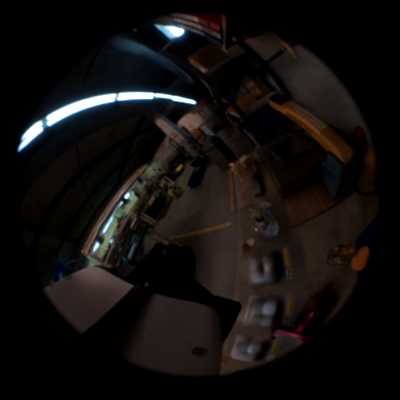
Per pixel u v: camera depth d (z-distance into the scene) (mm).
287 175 226
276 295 121
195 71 362
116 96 822
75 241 2475
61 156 805
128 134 3512
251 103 596
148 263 78
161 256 107
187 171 5166
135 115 1948
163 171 9089
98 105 997
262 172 421
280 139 318
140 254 3107
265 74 317
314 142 170
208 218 1740
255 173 455
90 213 4162
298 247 160
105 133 2044
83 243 2367
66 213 1688
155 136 7520
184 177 4828
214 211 1739
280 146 301
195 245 1539
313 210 165
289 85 229
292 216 213
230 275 846
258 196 364
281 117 692
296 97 267
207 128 6005
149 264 80
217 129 6468
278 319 64
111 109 1083
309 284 78
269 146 354
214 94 1167
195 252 1436
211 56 287
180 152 8017
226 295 699
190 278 62
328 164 109
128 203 8363
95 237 2171
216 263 1069
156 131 6713
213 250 1237
